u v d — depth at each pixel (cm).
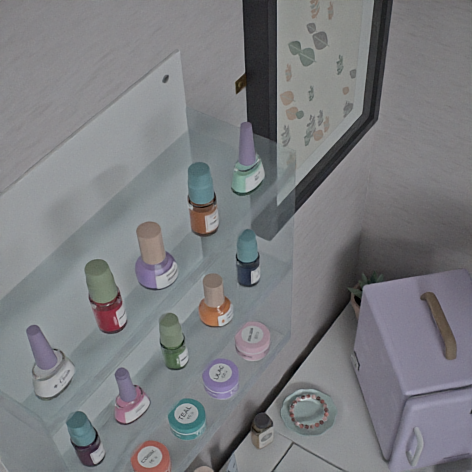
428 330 125.1
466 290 129.8
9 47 56.1
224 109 86.3
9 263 66.5
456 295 129.2
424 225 141.3
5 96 57.9
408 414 118.0
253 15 79.7
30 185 64.2
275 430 143.2
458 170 127.5
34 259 69.1
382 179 139.5
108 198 74.5
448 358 121.2
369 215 148.3
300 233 124.4
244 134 69.6
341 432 142.2
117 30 65.2
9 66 56.9
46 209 67.4
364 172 137.9
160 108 75.0
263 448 140.9
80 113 66.1
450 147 125.2
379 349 127.8
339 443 140.8
